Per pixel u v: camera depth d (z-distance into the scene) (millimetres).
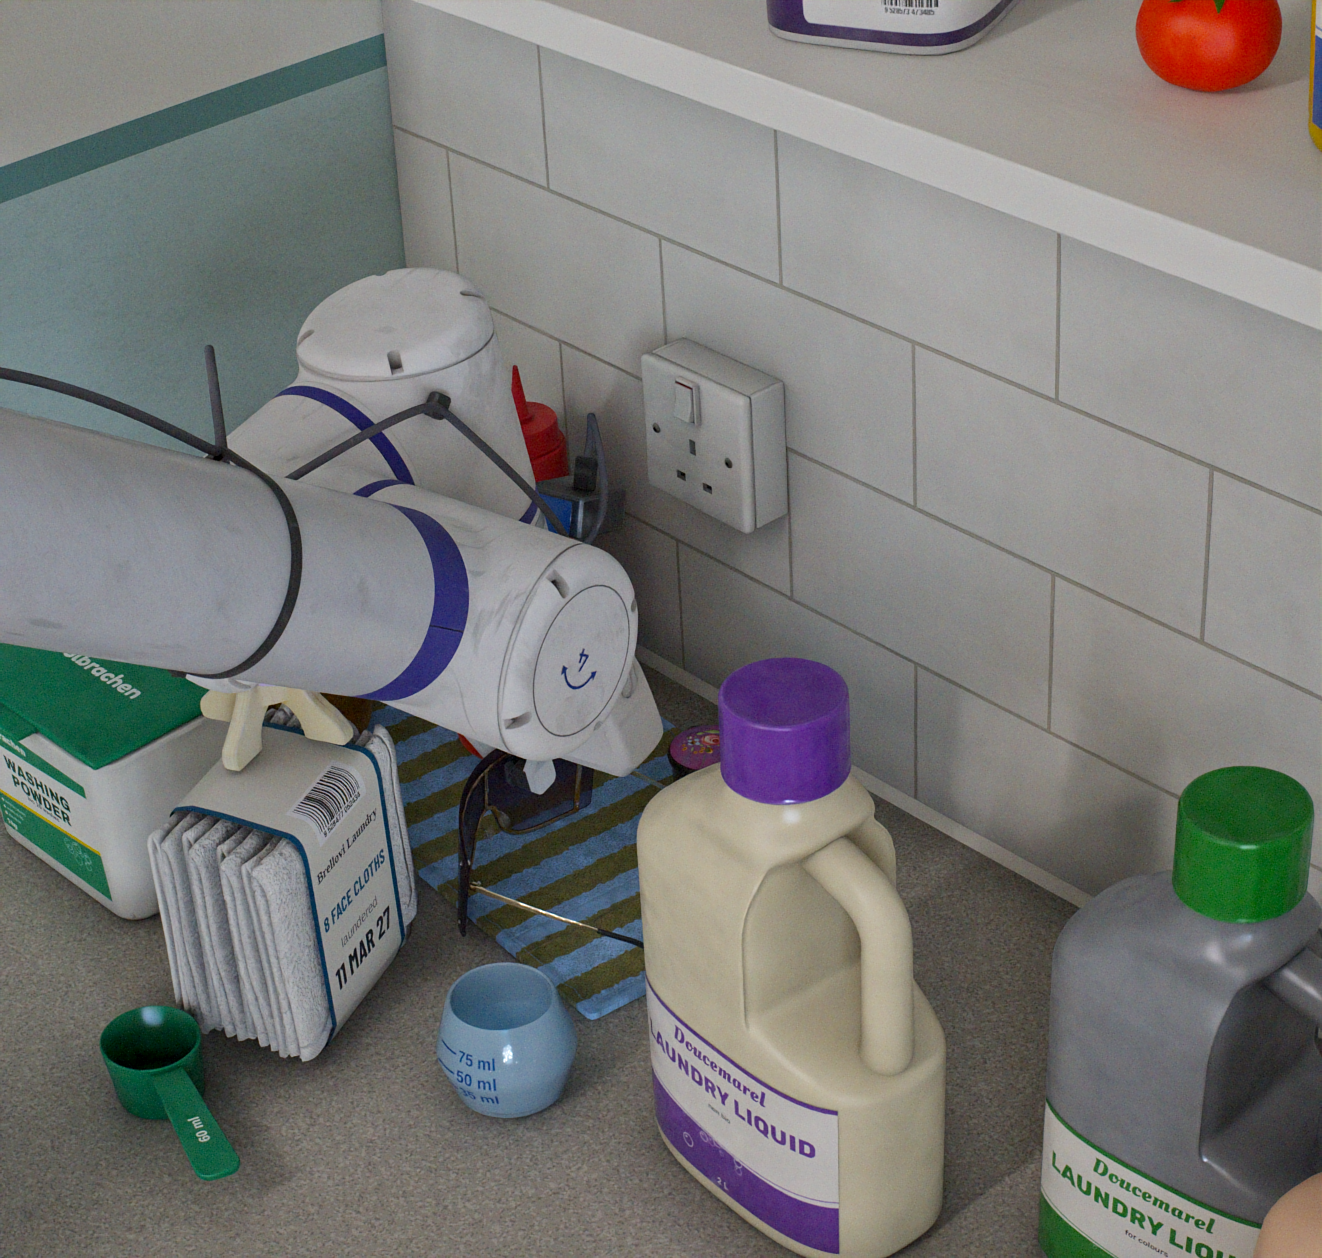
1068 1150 1164
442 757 1629
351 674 1136
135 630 1017
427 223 1756
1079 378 1347
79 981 1451
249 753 1386
